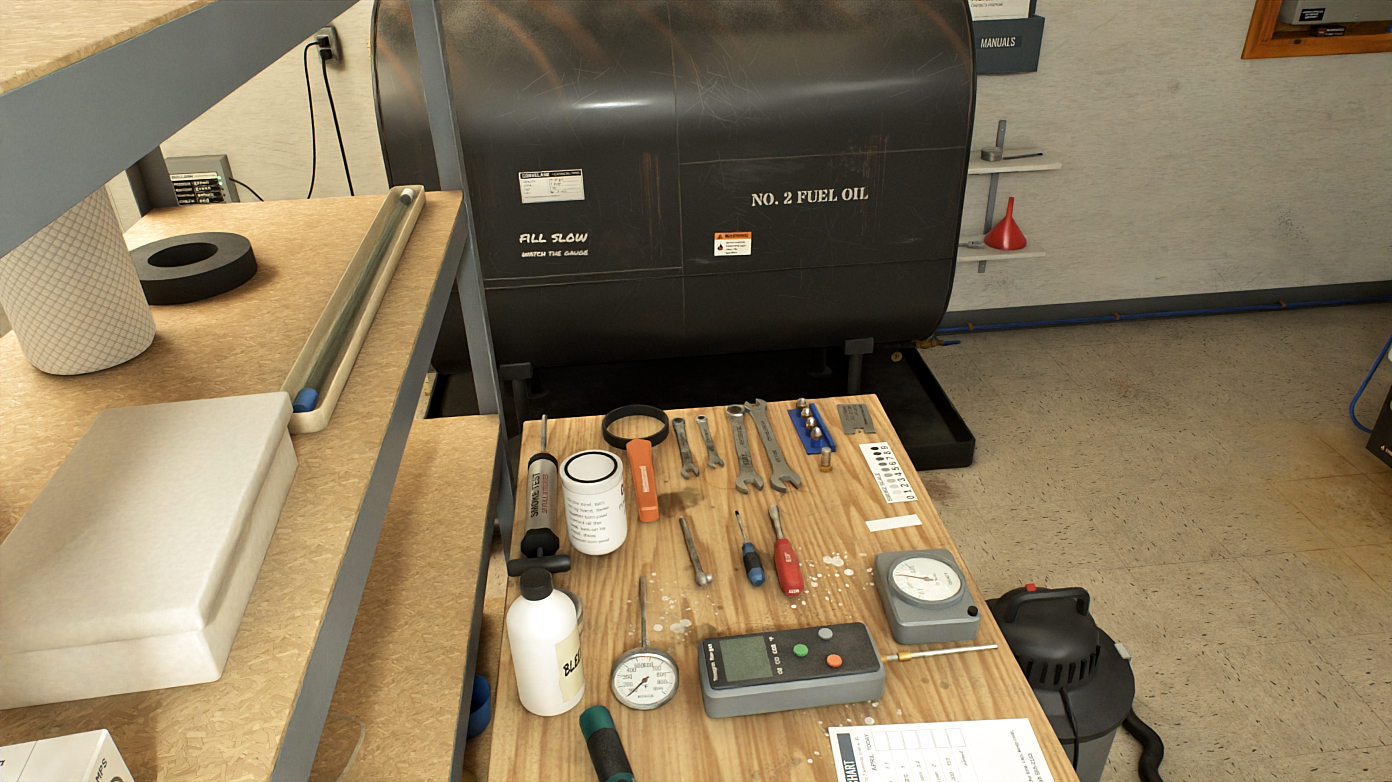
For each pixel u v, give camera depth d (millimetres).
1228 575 2473
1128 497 2771
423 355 963
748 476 1378
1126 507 2731
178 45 456
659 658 1001
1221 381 3330
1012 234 3338
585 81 2303
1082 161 3386
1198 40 3204
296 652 574
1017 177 3392
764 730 997
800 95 2356
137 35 417
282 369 886
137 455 649
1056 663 1658
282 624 595
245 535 618
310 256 1130
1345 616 2335
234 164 3080
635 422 1531
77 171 361
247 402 708
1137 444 3006
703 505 1336
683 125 2353
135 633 519
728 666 1015
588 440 1489
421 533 1267
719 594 1178
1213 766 1975
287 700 541
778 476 1375
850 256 2584
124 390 860
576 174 2386
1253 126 3386
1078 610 1723
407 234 1156
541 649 965
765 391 3331
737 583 1195
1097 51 3187
